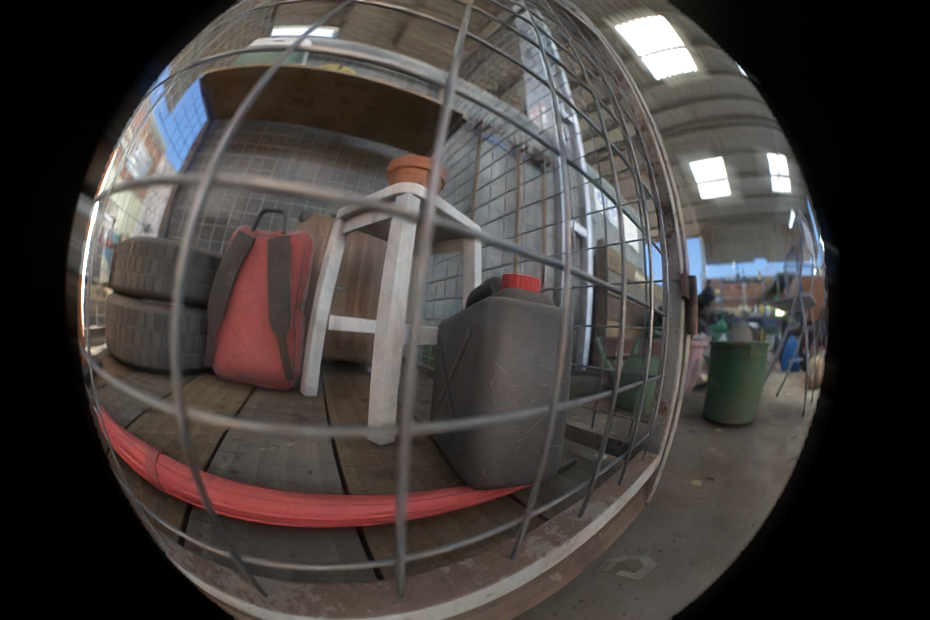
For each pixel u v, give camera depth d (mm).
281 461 249
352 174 1114
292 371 496
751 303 6866
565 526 138
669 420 235
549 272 1807
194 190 688
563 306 117
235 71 392
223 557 60
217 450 205
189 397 296
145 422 137
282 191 61
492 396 242
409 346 78
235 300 449
